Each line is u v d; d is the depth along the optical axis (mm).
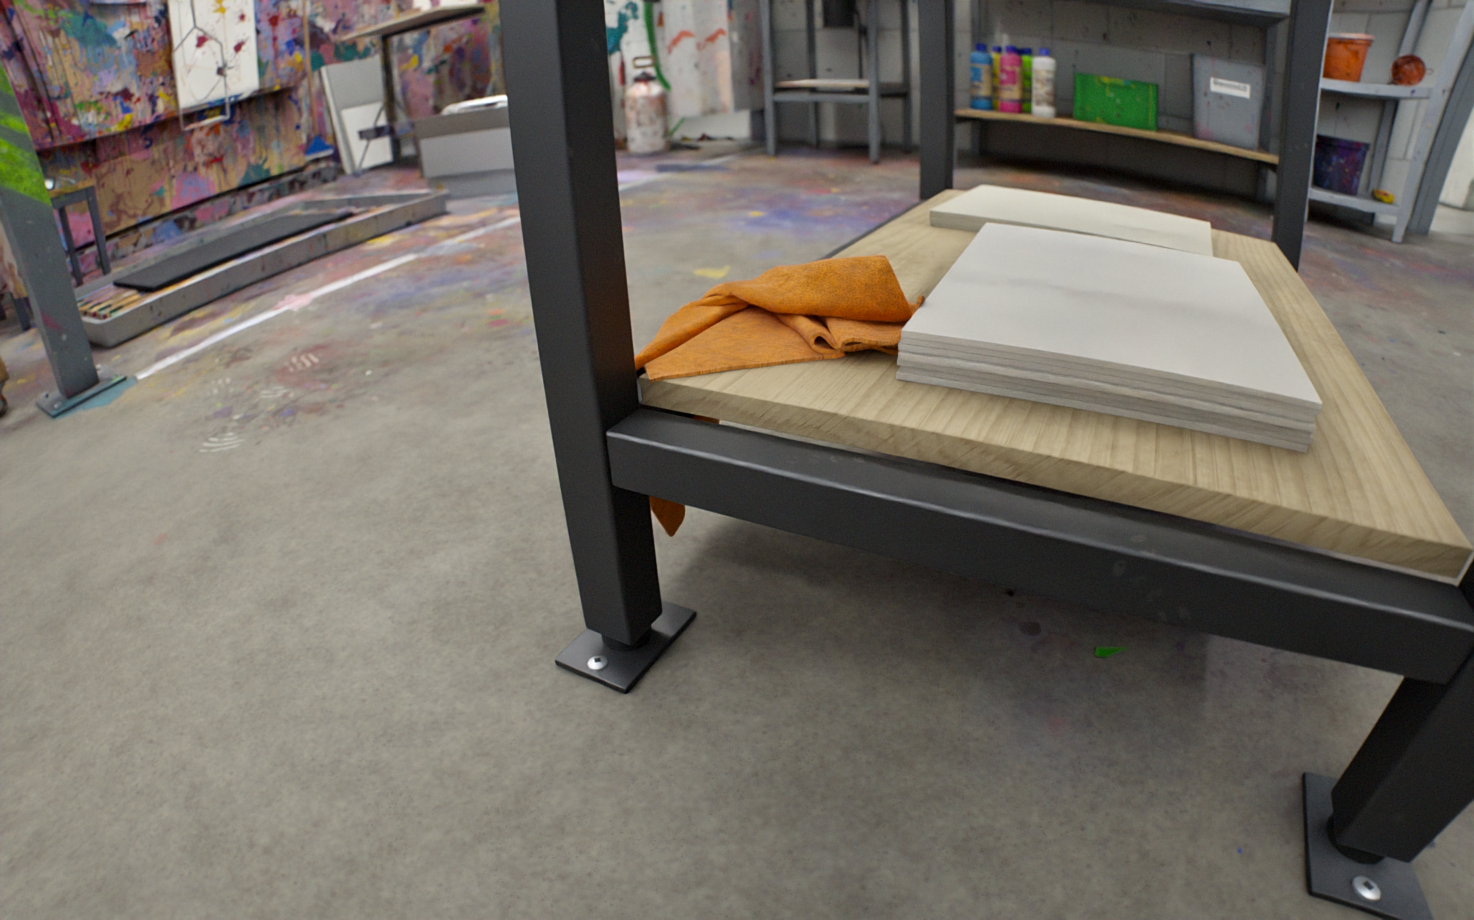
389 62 3740
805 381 435
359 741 454
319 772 427
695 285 1309
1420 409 786
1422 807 265
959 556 354
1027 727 442
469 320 1223
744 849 384
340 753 443
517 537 662
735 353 471
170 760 419
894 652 514
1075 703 454
